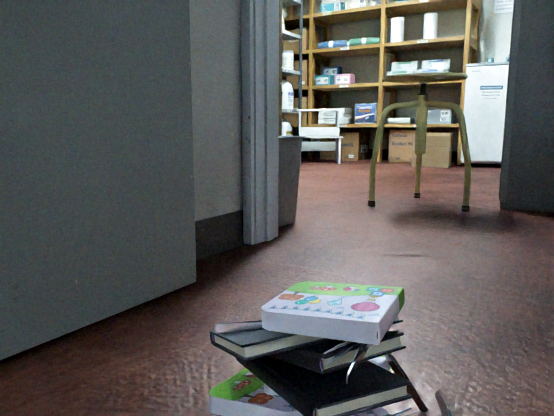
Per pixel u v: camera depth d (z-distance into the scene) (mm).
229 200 1404
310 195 2491
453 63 4617
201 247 1313
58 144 768
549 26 1906
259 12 1377
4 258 711
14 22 693
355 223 1779
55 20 745
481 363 733
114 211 872
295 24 5236
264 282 1112
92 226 835
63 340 813
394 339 520
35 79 727
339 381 493
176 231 1012
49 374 702
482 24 4441
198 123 1263
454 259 1300
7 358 750
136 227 919
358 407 460
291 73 4753
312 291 582
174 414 604
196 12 1220
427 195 2486
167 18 938
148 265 954
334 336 488
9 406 622
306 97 5103
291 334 515
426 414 604
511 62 1991
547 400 634
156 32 918
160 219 970
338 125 4653
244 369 648
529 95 1974
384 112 2093
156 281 976
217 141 1335
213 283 1105
